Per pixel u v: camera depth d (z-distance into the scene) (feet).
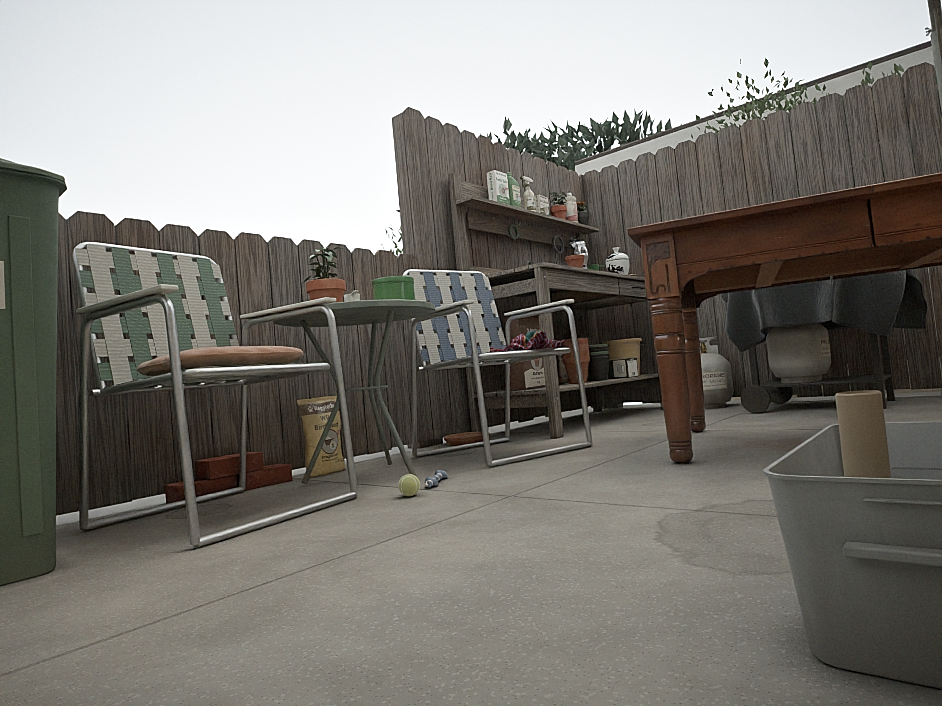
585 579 3.122
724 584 2.870
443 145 10.983
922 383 10.500
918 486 1.795
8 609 3.430
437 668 2.305
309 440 7.671
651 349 13.822
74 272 6.243
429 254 10.411
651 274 6.226
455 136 11.277
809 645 2.199
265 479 7.251
